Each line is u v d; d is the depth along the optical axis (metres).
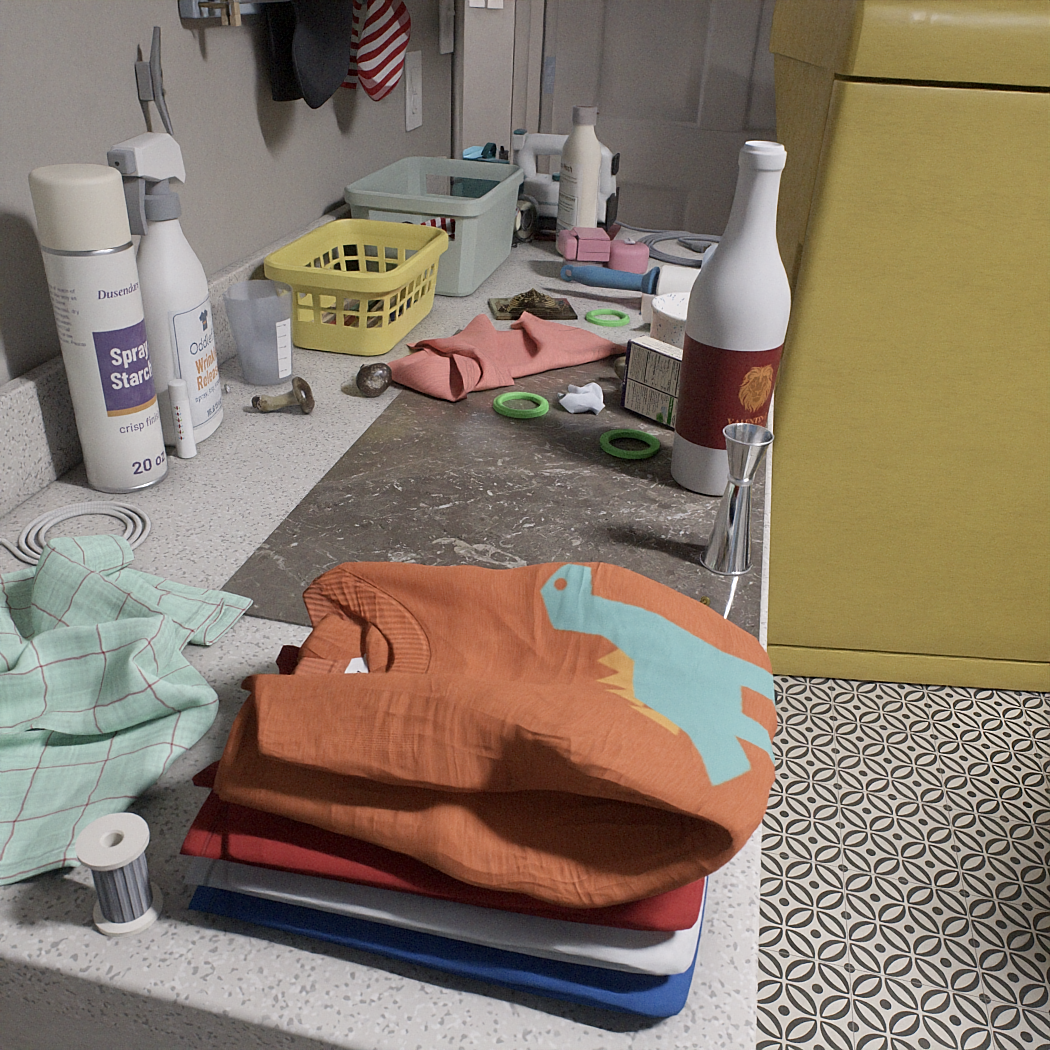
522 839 0.418
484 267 1.350
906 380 1.759
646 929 0.416
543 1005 0.430
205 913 0.463
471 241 1.272
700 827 0.403
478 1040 0.415
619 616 0.494
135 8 0.863
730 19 2.396
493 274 1.415
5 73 0.728
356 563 0.542
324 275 1.044
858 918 1.573
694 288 0.786
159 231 0.810
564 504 0.822
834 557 1.944
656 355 0.948
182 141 0.965
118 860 0.428
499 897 0.418
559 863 0.410
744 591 0.720
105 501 0.787
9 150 0.744
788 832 1.724
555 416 0.979
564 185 1.467
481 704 0.417
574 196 1.452
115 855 0.430
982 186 1.593
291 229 1.227
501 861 0.412
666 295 1.088
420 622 0.518
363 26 1.345
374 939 0.439
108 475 0.798
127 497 0.802
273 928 0.452
